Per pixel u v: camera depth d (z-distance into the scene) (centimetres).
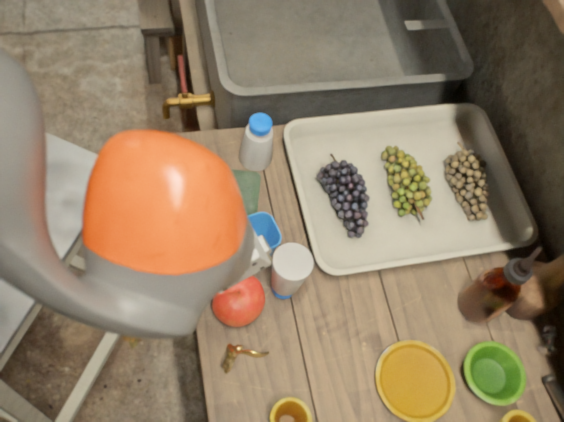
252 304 89.4
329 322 96.8
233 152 110.0
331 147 112.7
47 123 202.7
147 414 162.5
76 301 42.5
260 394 90.1
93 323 44.8
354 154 112.6
